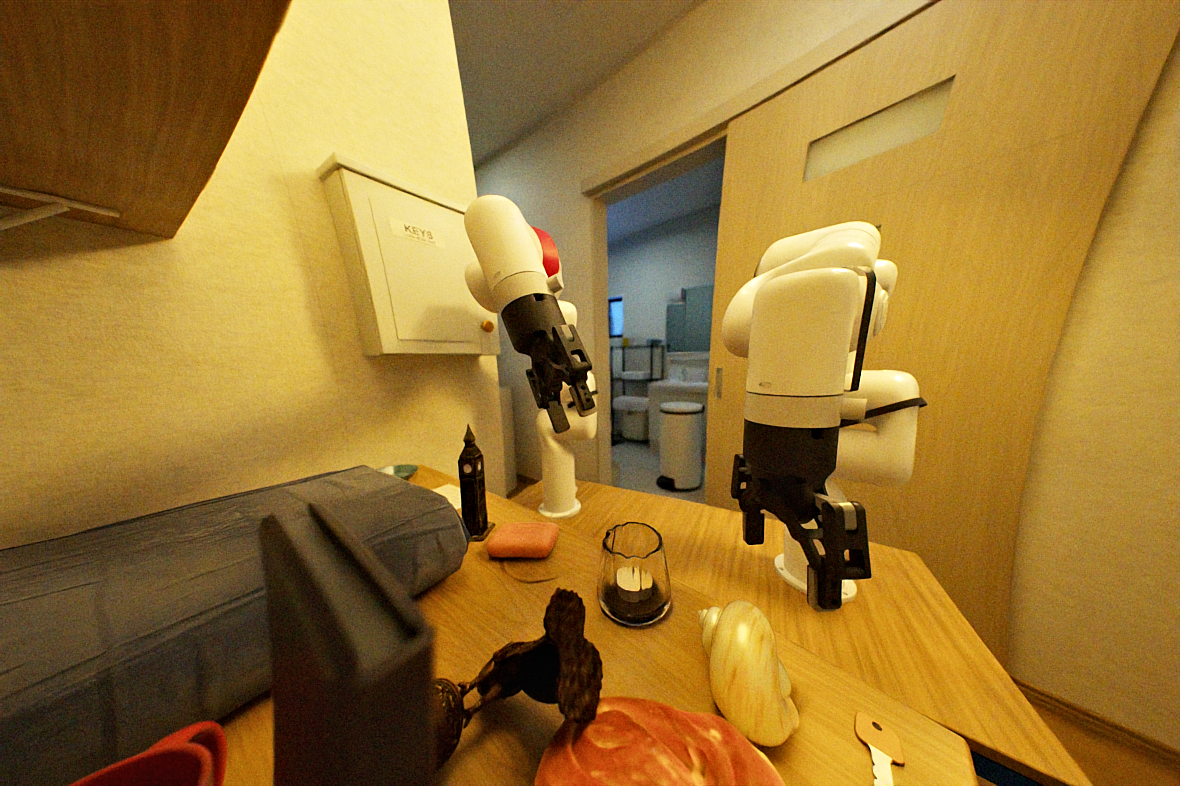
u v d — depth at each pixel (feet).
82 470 1.924
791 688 0.937
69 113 1.048
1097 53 3.384
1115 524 3.700
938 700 1.690
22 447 1.833
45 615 1.004
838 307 0.922
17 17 0.789
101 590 1.086
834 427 0.994
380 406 2.688
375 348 2.430
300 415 2.383
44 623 0.977
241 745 0.976
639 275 13.281
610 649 1.102
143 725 0.895
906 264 4.030
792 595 2.199
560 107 6.861
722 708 0.899
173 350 2.044
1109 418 3.610
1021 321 3.666
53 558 1.250
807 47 4.518
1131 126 3.321
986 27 3.668
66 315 1.863
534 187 7.668
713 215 11.275
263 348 2.248
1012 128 3.607
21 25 0.805
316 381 2.420
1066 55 3.455
